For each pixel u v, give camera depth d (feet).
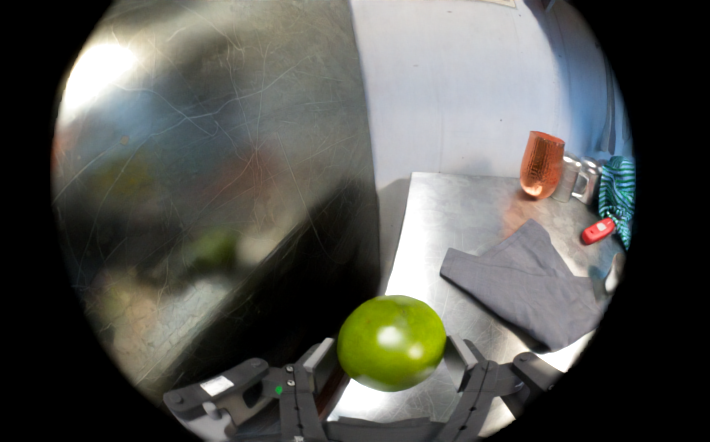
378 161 1.383
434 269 0.509
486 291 0.332
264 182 0.398
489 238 0.538
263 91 0.362
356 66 0.891
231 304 0.286
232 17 0.221
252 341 0.312
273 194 0.427
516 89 0.644
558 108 0.476
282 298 0.446
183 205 0.218
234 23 0.233
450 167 1.140
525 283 0.288
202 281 0.234
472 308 0.334
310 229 0.584
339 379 0.973
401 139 1.214
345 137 0.803
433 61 0.844
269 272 0.408
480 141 0.947
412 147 1.206
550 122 0.571
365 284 1.322
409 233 0.698
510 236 0.492
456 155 1.079
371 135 1.300
